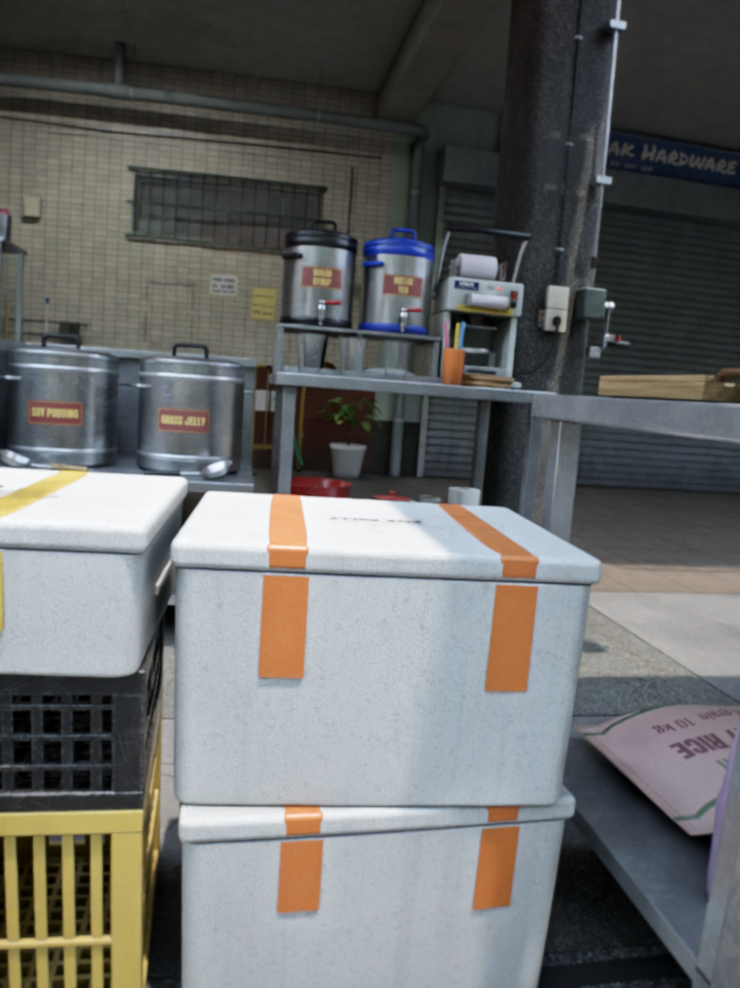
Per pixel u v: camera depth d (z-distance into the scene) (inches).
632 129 265.57
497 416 117.49
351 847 32.73
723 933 25.87
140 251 246.87
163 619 43.14
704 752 41.81
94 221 242.97
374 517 39.30
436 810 33.34
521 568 31.71
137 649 29.77
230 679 31.12
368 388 88.28
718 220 272.52
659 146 268.38
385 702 32.10
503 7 188.20
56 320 245.70
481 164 252.85
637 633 101.22
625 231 272.98
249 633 30.89
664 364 283.60
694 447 291.59
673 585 130.94
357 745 32.28
